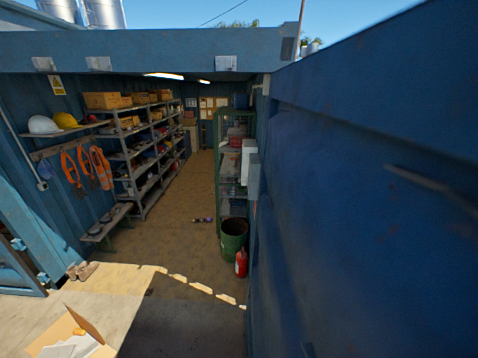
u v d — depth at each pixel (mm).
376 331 195
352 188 269
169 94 4678
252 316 1353
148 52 986
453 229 158
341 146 334
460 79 125
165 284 2300
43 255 2031
